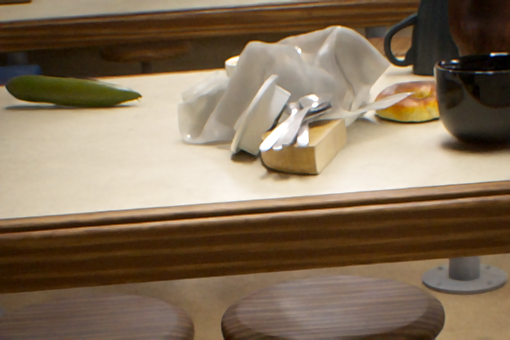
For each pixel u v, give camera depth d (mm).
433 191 1110
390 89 1414
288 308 1727
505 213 1103
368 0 2498
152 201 1133
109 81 1747
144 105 1565
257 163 1244
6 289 1095
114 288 3246
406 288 1770
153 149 1331
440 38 1609
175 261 1097
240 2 2540
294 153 1184
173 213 1097
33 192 1189
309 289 1793
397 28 1636
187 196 1142
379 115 1402
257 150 1268
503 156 1212
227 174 1210
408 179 1152
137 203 1129
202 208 1102
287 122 1221
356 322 1660
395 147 1274
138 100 1560
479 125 1219
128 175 1230
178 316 1721
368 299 1742
